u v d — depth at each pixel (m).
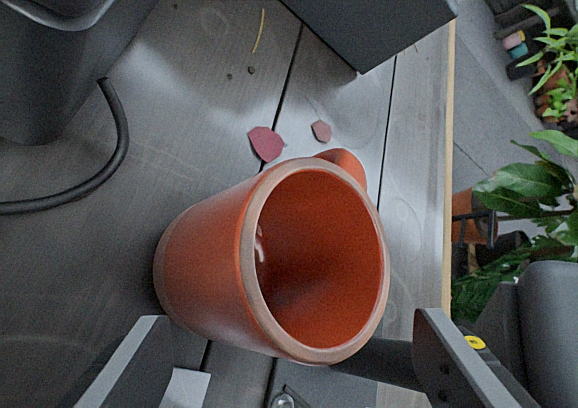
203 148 0.237
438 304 0.378
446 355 0.084
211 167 0.237
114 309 0.183
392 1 0.294
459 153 2.679
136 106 0.214
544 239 2.363
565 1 3.486
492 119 3.296
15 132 0.154
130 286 0.190
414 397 0.319
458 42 3.158
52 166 0.179
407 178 0.395
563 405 0.111
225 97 0.258
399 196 0.376
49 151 0.180
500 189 1.710
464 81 3.051
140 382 0.085
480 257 2.257
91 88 0.176
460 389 0.078
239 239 0.119
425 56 0.494
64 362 0.166
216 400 0.206
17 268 0.163
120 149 0.190
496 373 0.082
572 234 1.462
